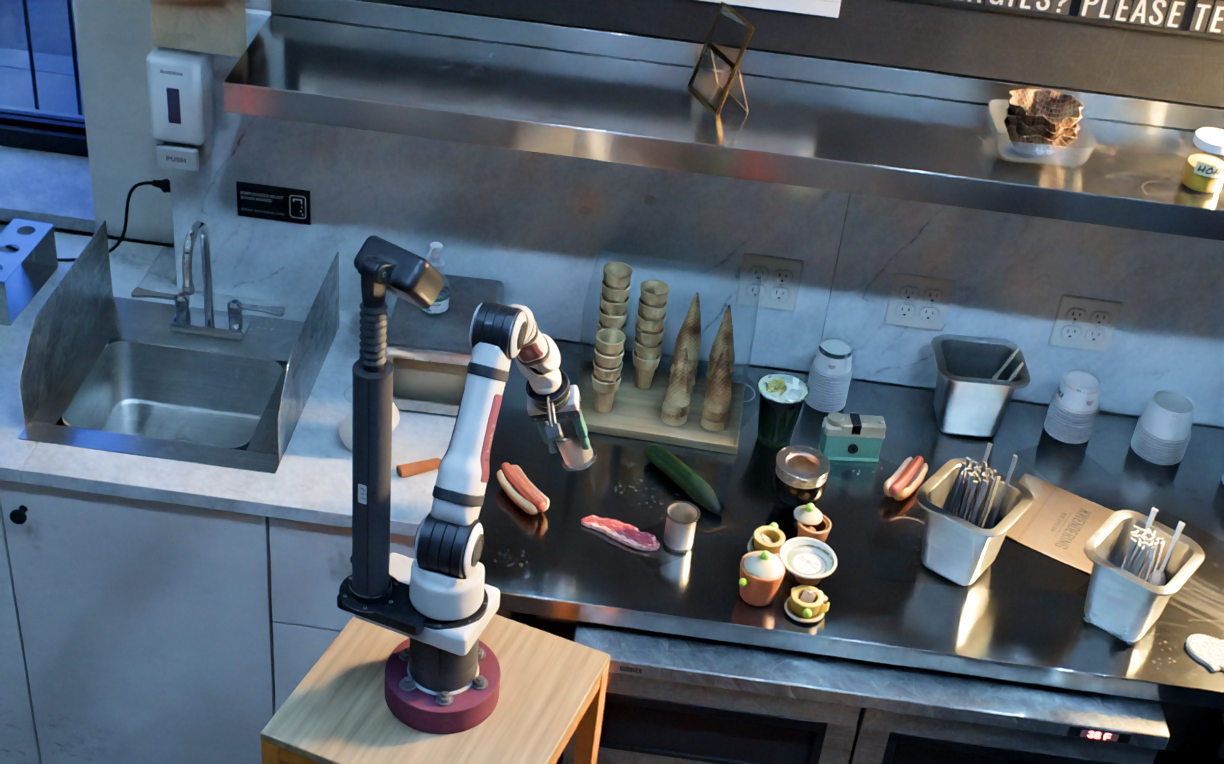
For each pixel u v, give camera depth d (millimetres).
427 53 2899
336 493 2852
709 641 2718
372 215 3187
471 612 2309
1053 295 3133
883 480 3023
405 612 2304
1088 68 2886
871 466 3054
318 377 3126
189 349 3160
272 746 2360
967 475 2710
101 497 2869
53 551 2953
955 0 2836
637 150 2729
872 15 2872
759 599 2697
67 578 2988
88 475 2832
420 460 2948
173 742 3210
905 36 2887
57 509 2895
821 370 3141
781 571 2685
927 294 3151
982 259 3105
